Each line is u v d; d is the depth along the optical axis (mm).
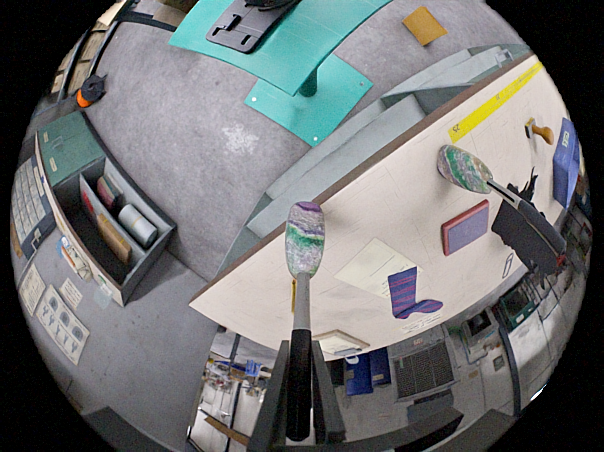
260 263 307
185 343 1276
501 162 152
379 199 222
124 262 1090
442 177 191
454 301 360
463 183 138
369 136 551
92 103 571
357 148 582
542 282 76
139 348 878
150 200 1296
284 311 397
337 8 91
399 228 244
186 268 1779
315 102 850
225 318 467
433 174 192
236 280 344
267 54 138
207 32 104
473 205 205
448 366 1442
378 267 290
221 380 5279
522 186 156
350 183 215
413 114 476
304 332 89
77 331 404
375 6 79
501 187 89
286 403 53
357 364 2839
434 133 162
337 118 893
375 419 2319
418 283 314
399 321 411
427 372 1626
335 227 253
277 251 287
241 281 344
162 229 1357
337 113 876
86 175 758
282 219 777
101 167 939
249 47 125
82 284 672
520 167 139
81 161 646
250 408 4605
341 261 289
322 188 682
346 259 286
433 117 162
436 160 180
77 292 587
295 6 93
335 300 355
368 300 351
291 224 155
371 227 247
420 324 430
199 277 1855
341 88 787
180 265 1734
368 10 86
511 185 157
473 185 124
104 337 640
